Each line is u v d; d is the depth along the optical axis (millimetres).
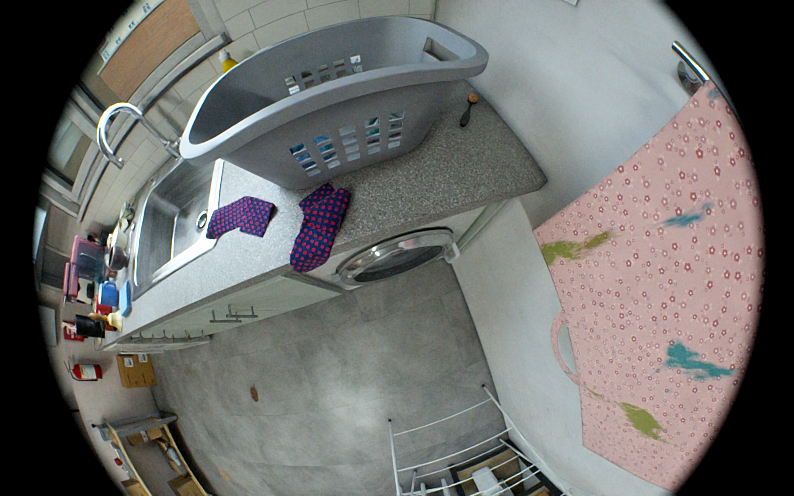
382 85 157
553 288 434
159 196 417
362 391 1039
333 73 304
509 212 535
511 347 738
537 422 573
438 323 1145
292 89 390
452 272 1221
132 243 321
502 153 364
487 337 984
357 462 890
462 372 1067
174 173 402
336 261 604
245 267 304
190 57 174
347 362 1085
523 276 558
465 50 196
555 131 278
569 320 292
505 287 685
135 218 348
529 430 644
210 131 187
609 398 177
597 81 139
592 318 233
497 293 759
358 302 1177
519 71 271
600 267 207
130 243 316
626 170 127
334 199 304
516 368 723
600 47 92
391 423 983
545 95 253
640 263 136
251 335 1107
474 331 1130
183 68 186
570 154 269
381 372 1072
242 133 138
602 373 205
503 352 826
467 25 295
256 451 850
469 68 159
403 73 150
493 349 939
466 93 419
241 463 783
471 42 183
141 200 368
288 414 974
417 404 1018
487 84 380
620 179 140
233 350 1071
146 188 377
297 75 277
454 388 1041
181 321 482
